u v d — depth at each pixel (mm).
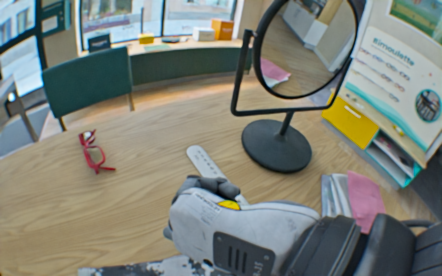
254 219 94
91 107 1440
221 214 102
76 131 268
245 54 194
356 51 1586
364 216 225
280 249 79
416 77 1069
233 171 284
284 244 80
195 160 283
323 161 339
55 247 106
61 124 491
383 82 1418
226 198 169
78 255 118
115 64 540
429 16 675
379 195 279
